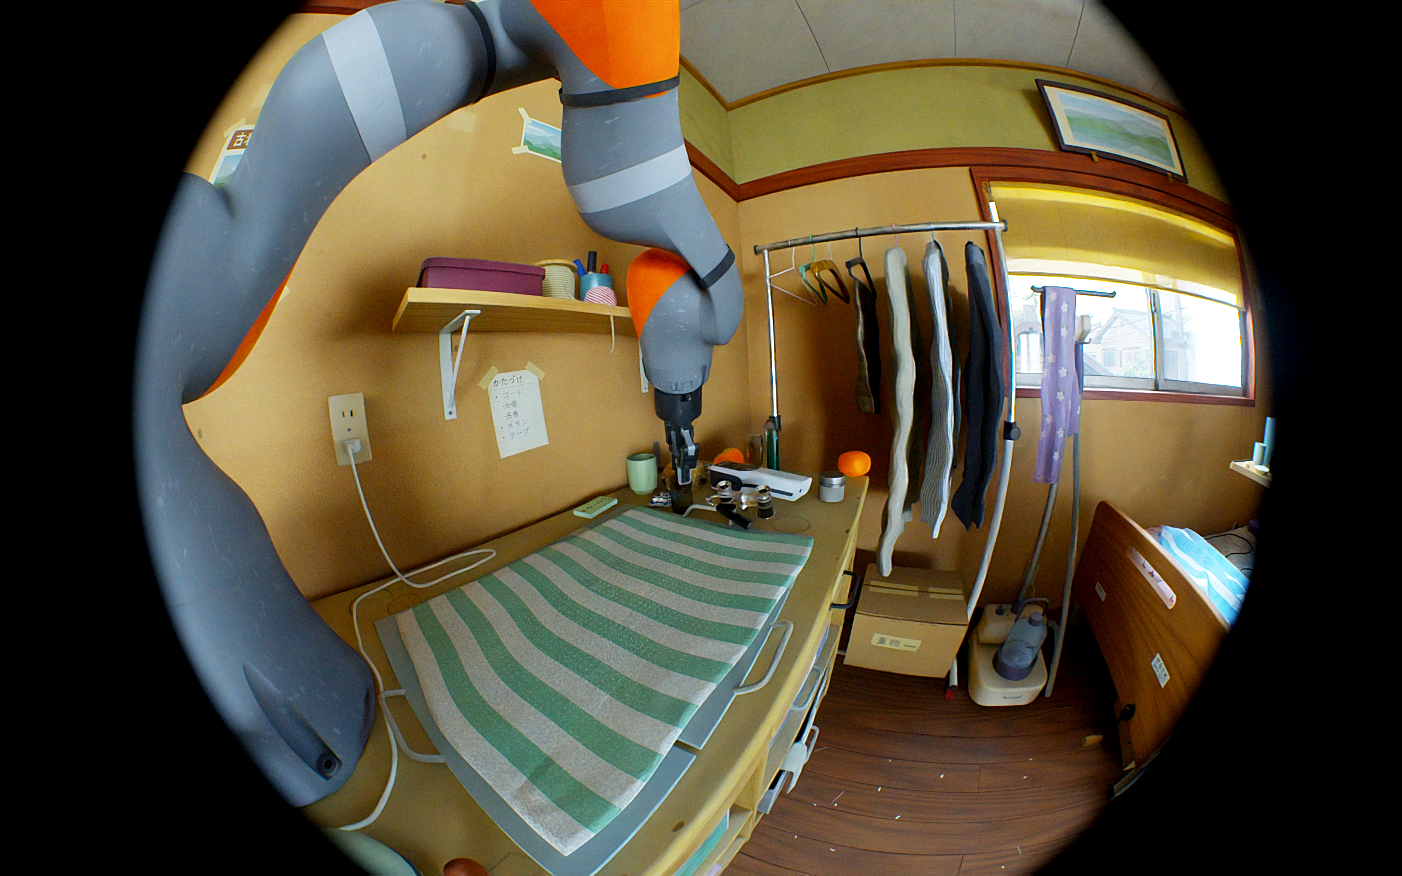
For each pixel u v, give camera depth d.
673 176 0.272
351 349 0.290
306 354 0.228
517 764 0.112
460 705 0.147
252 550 0.064
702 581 0.359
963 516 0.601
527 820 0.071
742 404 1.323
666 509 0.603
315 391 0.244
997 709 0.471
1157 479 0.412
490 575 0.346
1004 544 0.855
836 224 1.083
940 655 0.652
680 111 0.907
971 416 0.599
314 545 0.222
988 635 0.665
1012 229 0.727
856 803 0.369
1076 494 0.525
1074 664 0.427
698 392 0.495
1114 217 0.421
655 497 0.624
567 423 0.640
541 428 0.586
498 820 0.065
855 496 0.591
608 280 0.590
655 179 0.263
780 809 0.403
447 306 0.297
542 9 0.102
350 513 0.283
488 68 0.137
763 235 1.249
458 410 0.447
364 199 0.257
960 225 0.634
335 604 0.202
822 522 0.502
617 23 0.123
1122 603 0.304
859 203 1.017
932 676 0.661
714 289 0.363
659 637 0.266
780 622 0.272
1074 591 0.592
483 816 0.065
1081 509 0.659
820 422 1.235
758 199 1.231
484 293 0.321
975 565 0.923
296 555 0.191
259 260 0.068
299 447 0.221
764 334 1.314
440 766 0.089
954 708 0.560
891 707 0.661
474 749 0.112
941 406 0.605
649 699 0.191
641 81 0.177
